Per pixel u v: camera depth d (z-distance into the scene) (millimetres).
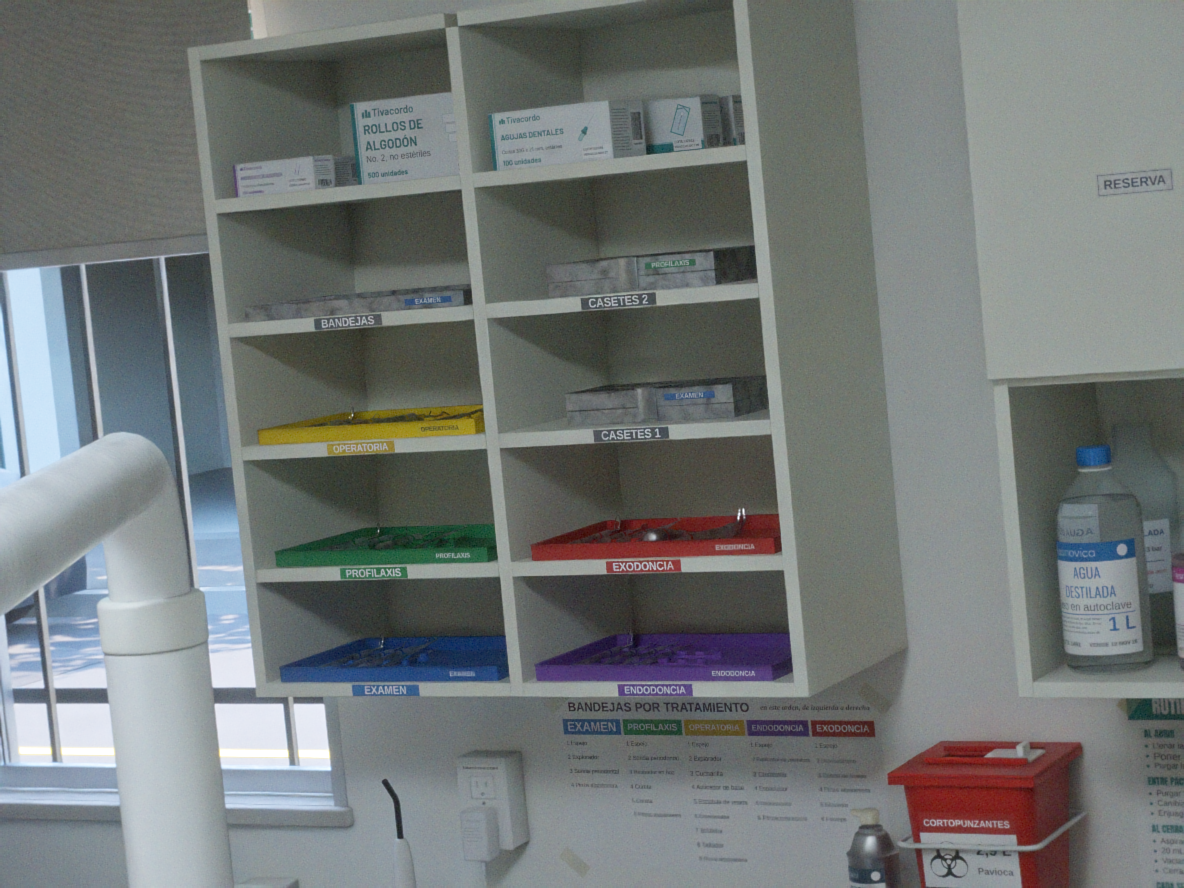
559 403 3122
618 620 3225
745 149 2820
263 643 3182
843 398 2975
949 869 2947
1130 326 2634
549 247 3118
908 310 3059
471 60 2983
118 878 3682
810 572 2877
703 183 3149
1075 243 2650
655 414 2954
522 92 3079
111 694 1577
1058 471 2841
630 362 3220
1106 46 2613
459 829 3419
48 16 3510
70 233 3535
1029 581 2748
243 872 3583
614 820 3312
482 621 3358
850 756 3156
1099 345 2651
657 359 3203
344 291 3364
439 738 3417
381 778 3465
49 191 3543
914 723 3114
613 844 3317
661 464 3217
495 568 3020
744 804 3227
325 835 3515
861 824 3159
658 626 3244
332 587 3312
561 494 3117
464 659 3206
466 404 3332
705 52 3128
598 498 3195
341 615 3327
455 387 3336
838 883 3183
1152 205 2610
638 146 2960
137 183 3476
